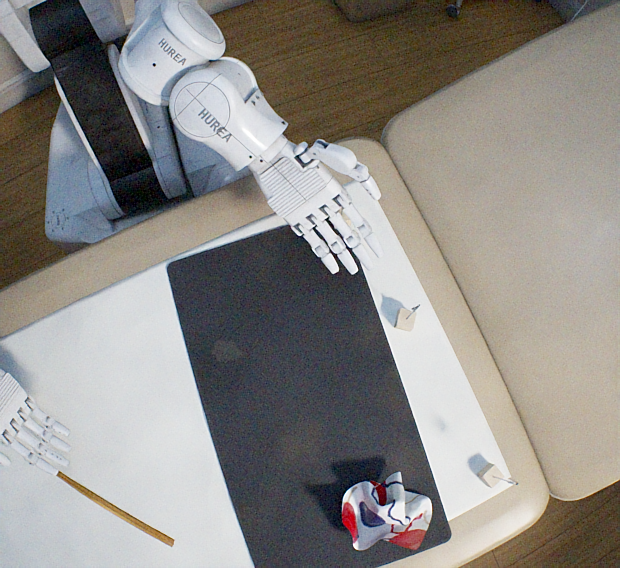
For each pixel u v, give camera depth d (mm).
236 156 510
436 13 1709
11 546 630
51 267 752
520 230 707
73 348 716
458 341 716
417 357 711
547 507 1265
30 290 741
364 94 1605
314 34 1676
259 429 683
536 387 681
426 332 720
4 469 664
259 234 756
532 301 693
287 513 653
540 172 699
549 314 682
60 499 655
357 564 632
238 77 497
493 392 697
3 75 1476
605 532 1232
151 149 1012
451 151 754
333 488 662
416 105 786
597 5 1506
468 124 746
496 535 643
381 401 692
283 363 707
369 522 631
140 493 661
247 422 686
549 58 698
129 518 645
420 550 636
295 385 699
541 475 666
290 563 634
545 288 687
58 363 710
